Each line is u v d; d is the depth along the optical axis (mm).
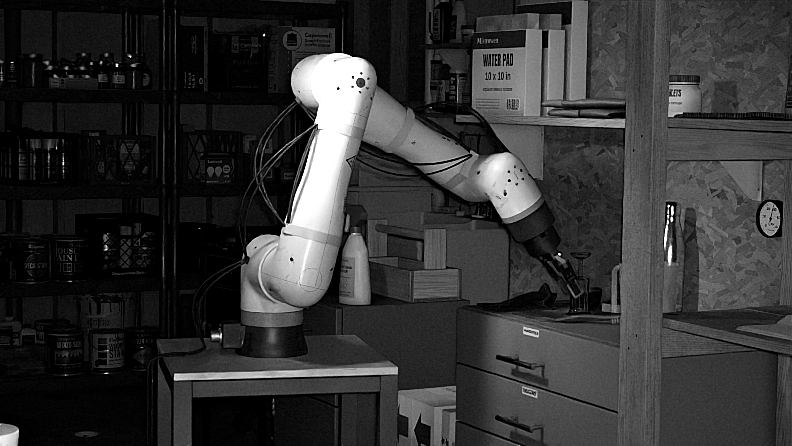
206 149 7394
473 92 3968
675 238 3436
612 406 3052
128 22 7608
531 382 3311
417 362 4093
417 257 5867
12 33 7410
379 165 6823
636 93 2928
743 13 3315
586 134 3840
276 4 7375
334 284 5035
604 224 3782
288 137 8224
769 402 3215
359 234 4041
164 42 7120
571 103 3622
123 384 7156
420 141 3387
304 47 7481
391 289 4181
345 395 3572
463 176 3417
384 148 3385
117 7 7369
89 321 7423
